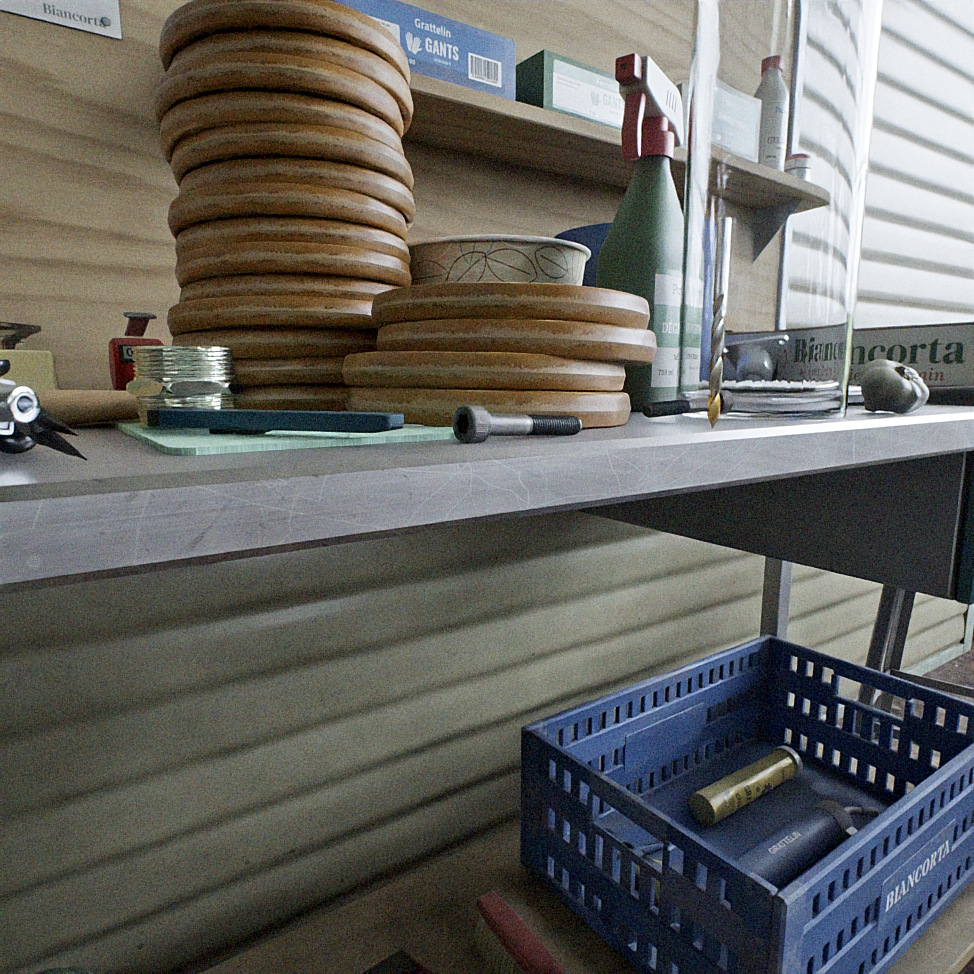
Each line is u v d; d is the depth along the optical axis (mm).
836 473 685
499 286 352
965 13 1712
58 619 766
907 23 1571
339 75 438
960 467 594
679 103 554
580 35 961
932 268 1813
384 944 854
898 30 1553
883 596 1383
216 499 210
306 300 442
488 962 817
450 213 884
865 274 1624
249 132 433
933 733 1058
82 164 654
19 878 780
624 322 382
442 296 360
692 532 842
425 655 1060
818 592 1706
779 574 1364
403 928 879
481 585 1103
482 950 830
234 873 927
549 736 974
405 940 860
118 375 583
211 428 302
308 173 447
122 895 849
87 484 192
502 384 347
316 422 284
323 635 954
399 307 380
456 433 295
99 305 678
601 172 966
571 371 358
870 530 663
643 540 1316
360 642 988
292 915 990
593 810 848
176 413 302
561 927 880
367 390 373
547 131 804
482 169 902
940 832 846
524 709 1191
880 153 1583
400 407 354
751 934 667
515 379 348
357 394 383
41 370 462
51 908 807
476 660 1115
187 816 880
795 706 1249
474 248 541
